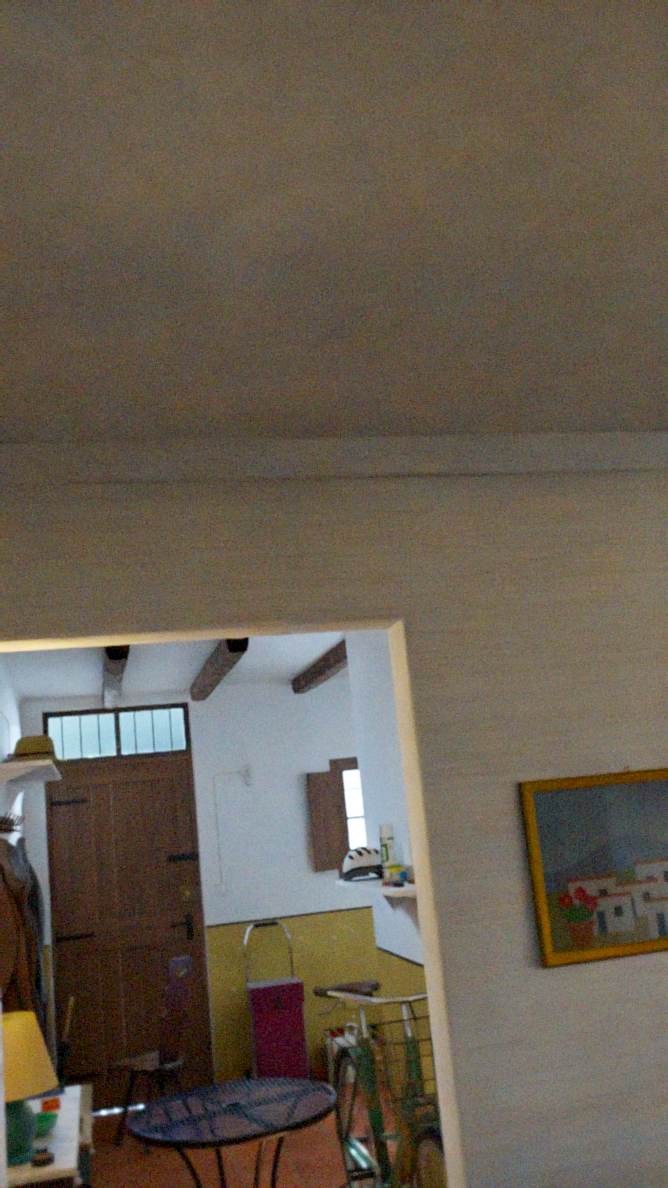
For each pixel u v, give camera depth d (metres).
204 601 2.454
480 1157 2.321
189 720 6.960
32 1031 2.868
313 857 6.935
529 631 2.618
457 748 2.511
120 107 1.316
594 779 2.555
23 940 4.150
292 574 2.517
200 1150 5.437
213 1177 5.005
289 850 6.910
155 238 1.614
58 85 1.267
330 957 6.822
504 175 1.542
